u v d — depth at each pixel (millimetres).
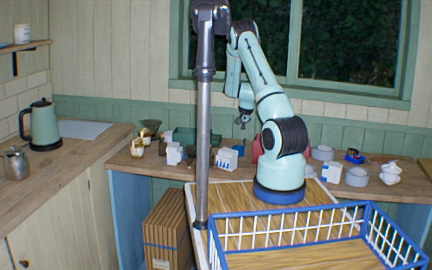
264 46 2815
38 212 1267
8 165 1327
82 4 1966
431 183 1592
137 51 1991
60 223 1424
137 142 1696
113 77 2066
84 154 1662
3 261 1052
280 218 1047
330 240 922
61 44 2070
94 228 1758
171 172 1602
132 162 1681
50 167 1504
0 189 1275
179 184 2189
